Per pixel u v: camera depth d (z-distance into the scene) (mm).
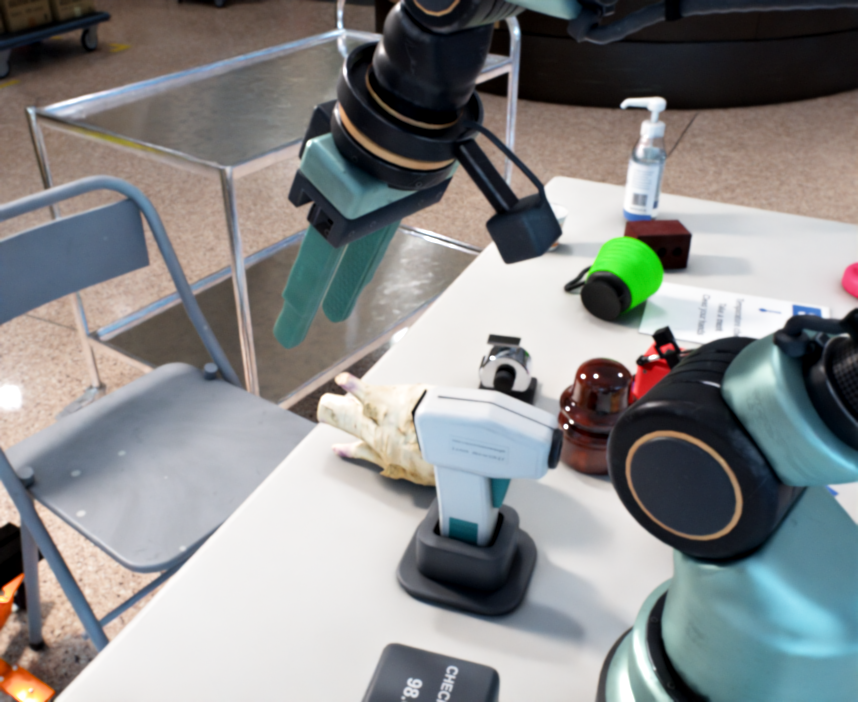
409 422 751
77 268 1350
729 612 356
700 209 1352
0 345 2404
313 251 457
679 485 348
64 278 1340
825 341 324
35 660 1526
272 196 3324
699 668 378
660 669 402
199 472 1254
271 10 6279
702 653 374
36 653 1538
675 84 4231
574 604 683
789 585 345
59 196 1276
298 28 5787
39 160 1731
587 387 782
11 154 3696
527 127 4055
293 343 513
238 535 745
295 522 759
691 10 300
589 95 4300
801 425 310
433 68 368
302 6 6409
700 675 379
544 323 1052
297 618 670
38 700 1347
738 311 1076
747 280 1151
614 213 1337
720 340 386
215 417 1366
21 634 1573
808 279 1155
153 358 1907
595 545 738
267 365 1887
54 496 1208
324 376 1841
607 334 1032
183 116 1704
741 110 4305
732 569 351
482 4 340
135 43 5397
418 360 980
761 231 1284
